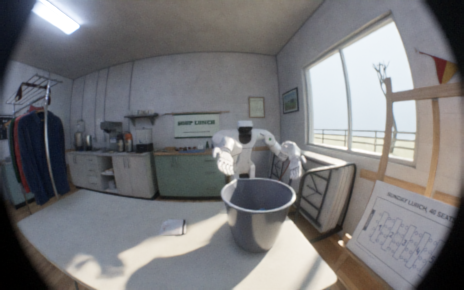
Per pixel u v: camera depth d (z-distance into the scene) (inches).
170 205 33.25
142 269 12.21
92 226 17.04
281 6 49.83
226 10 55.79
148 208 30.14
